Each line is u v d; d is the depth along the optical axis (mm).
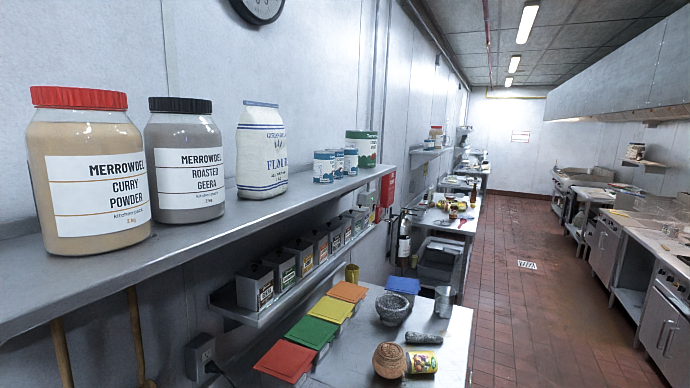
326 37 1451
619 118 5622
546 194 8374
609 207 5929
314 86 1410
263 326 1286
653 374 2485
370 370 1238
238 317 946
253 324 924
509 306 3365
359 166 1536
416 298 1762
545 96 7986
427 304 1707
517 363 2554
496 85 8324
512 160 8563
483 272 4131
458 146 7326
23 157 561
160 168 616
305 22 1287
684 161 3835
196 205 645
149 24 729
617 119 5726
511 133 8455
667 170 4174
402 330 1484
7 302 366
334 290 1620
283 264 1051
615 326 3078
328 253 1399
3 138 535
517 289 3725
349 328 1486
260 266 1016
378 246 2625
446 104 5097
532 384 2349
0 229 537
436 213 3476
